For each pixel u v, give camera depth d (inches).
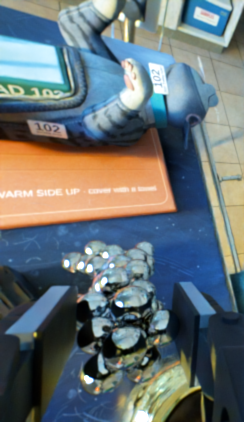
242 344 2.03
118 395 11.88
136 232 14.77
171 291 14.65
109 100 10.53
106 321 3.17
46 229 12.63
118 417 11.61
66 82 10.92
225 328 2.30
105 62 12.11
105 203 13.85
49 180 12.87
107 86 11.81
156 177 15.90
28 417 2.04
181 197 17.01
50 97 10.79
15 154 12.51
